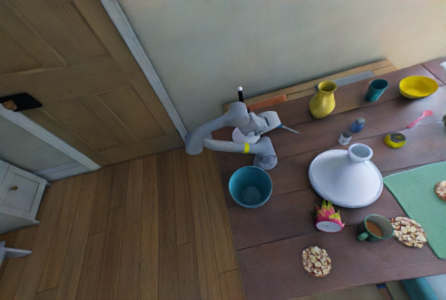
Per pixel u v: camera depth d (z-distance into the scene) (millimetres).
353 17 1459
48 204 2073
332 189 940
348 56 1693
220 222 1746
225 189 1076
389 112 1166
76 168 2112
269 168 1090
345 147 1100
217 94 1715
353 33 1549
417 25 1621
